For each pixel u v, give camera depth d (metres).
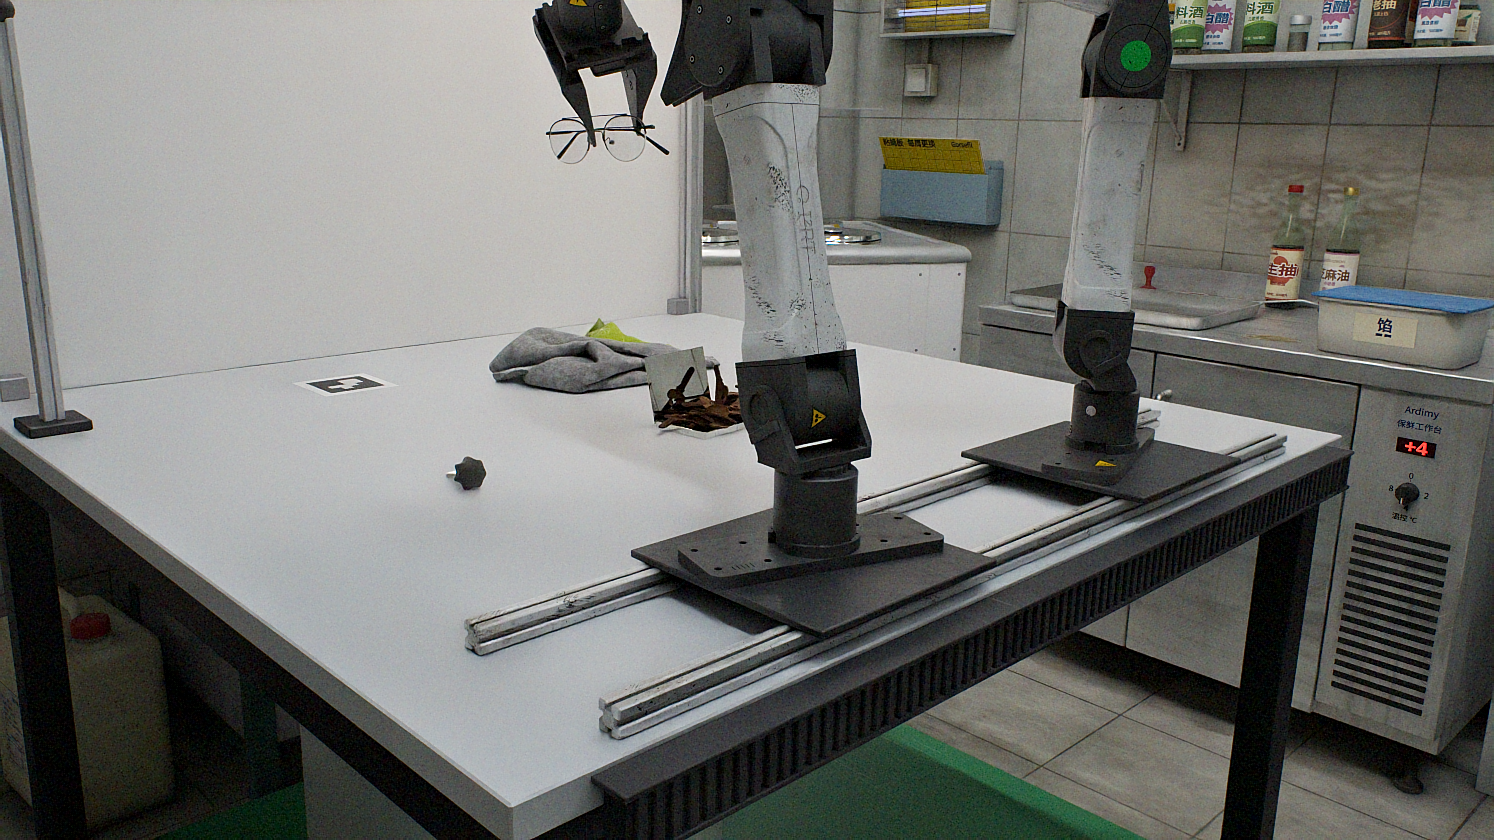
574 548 0.967
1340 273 2.530
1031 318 2.526
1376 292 2.140
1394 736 2.168
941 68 3.341
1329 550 2.161
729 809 0.683
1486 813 2.148
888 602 0.805
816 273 0.853
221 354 1.591
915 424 1.385
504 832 0.616
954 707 2.477
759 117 0.828
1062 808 1.702
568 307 1.974
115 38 1.435
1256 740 1.451
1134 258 3.010
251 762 1.967
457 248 1.808
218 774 2.179
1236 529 1.134
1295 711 2.498
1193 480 1.107
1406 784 2.208
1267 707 1.434
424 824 0.707
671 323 2.028
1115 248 1.105
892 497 1.054
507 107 1.823
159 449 1.221
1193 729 2.412
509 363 1.566
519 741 0.669
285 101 1.588
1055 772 2.240
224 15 1.515
